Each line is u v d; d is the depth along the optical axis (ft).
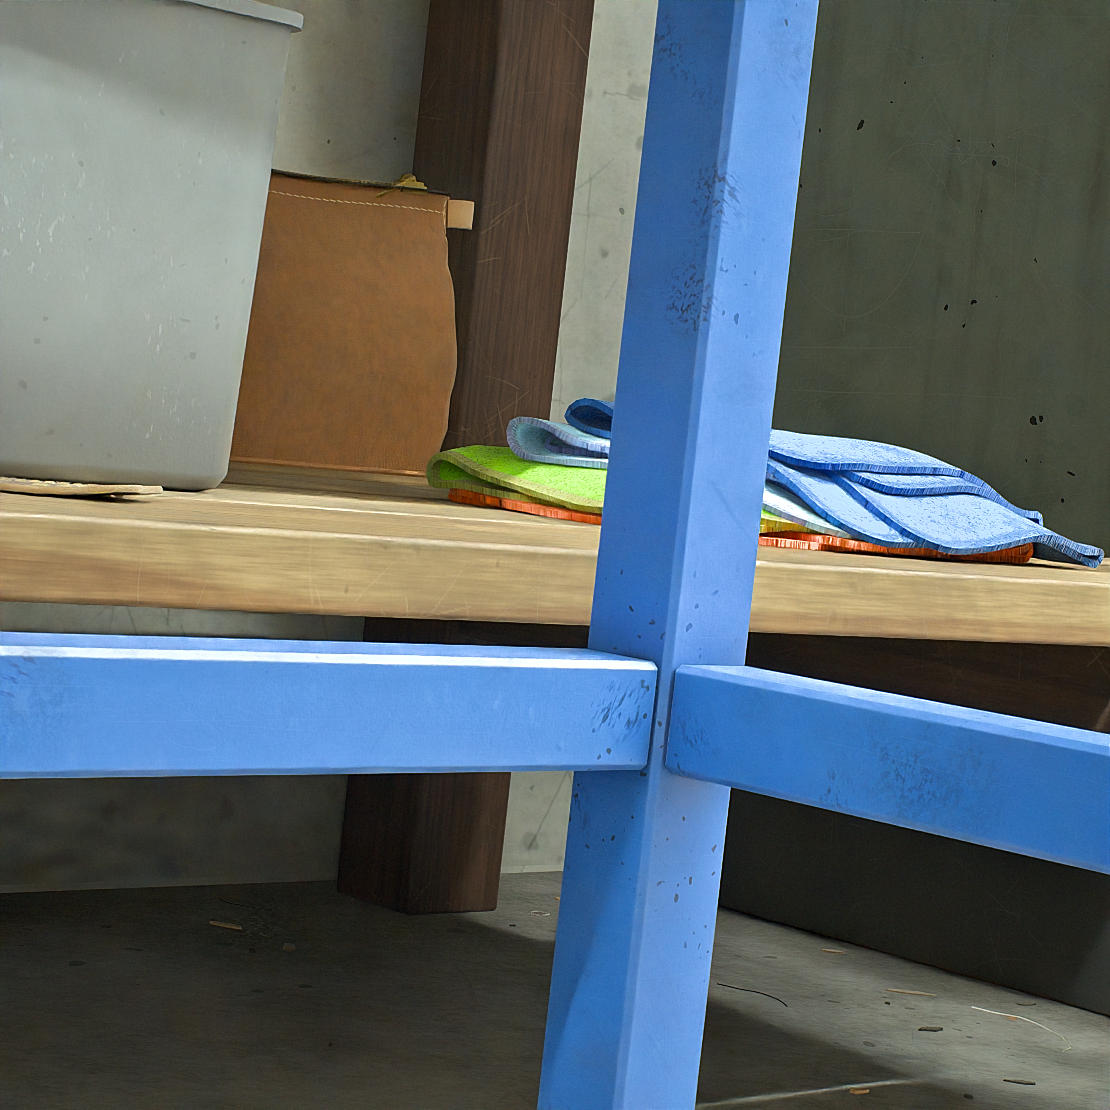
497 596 2.322
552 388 4.633
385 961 4.168
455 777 4.582
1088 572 3.128
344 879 4.671
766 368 1.969
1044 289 4.414
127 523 2.072
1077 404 4.356
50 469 2.525
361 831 4.644
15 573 2.012
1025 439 4.428
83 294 2.520
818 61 4.793
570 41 4.575
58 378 2.513
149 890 4.531
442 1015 3.842
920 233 4.607
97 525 2.054
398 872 4.568
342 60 4.638
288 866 4.747
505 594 2.327
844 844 4.754
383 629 4.626
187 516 2.201
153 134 2.549
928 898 4.613
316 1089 3.360
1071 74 4.394
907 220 4.629
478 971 4.169
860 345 4.692
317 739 1.729
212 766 1.676
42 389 2.503
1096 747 1.685
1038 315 4.420
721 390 1.939
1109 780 1.674
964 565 2.936
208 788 4.618
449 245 4.547
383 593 2.240
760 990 4.256
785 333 4.820
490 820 4.644
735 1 1.914
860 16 4.727
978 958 4.531
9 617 4.330
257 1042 3.567
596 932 1.970
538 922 4.624
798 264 4.805
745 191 1.934
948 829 1.758
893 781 1.791
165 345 2.592
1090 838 1.681
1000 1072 3.863
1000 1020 4.224
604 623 1.978
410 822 4.552
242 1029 3.630
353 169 4.678
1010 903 4.489
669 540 1.936
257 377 3.775
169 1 2.540
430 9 4.611
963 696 3.772
